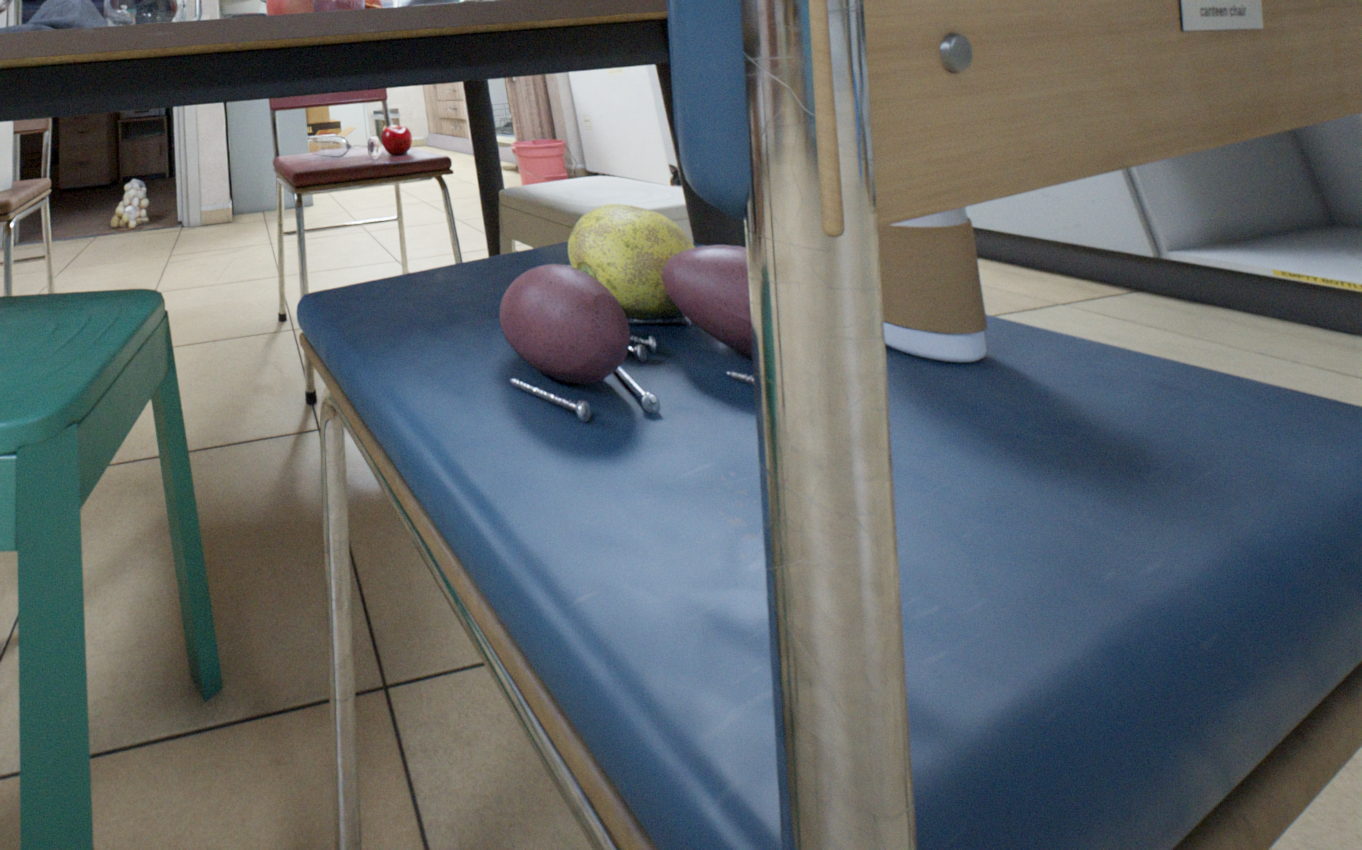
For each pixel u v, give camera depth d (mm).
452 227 1249
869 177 103
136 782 507
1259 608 156
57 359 482
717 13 118
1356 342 1008
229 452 974
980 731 131
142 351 545
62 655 364
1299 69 162
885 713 99
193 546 592
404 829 459
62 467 397
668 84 668
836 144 102
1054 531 181
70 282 2054
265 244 2352
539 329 283
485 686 562
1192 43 144
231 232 2621
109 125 4737
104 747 537
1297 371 941
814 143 103
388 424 283
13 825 484
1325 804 427
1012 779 124
